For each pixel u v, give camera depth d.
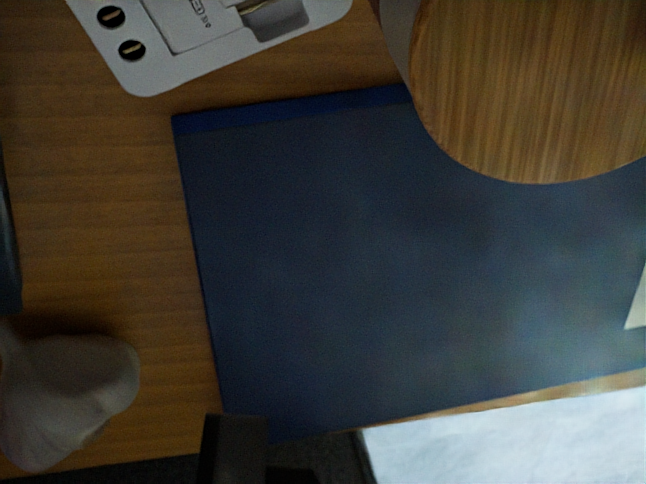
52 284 0.369
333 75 0.329
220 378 0.415
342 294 0.394
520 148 0.224
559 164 0.232
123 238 0.360
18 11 0.284
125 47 0.260
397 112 0.330
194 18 0.256
